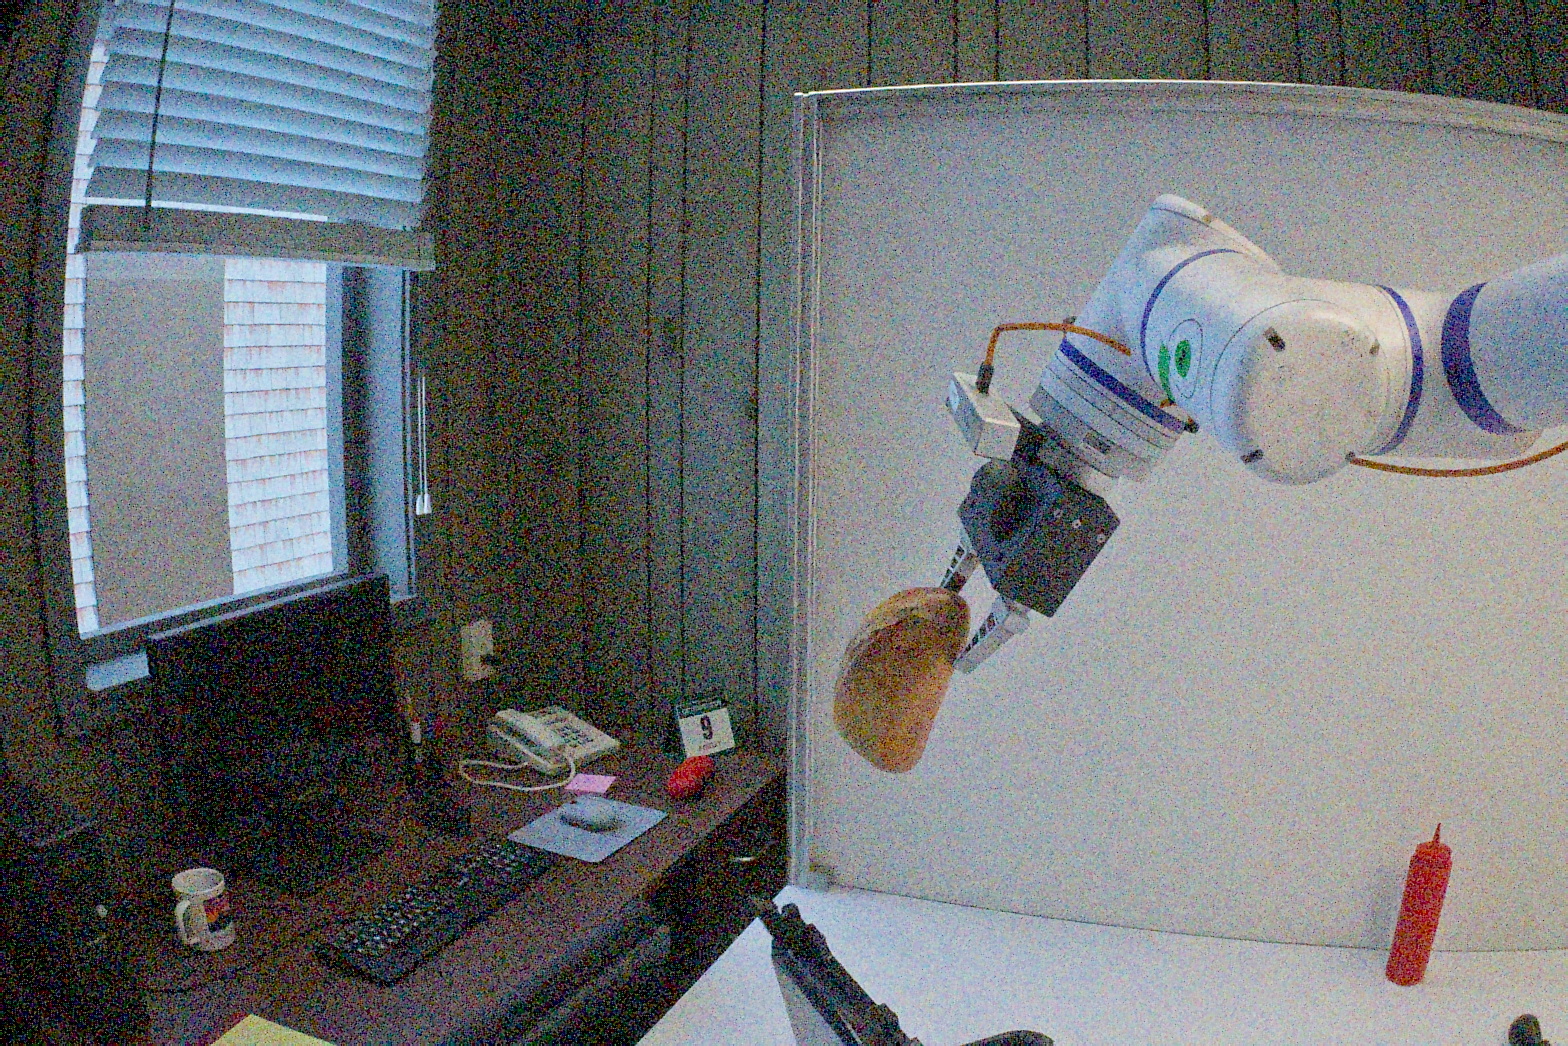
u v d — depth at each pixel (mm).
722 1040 1094
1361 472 1173
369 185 1801
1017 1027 1122
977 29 1923
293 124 1604
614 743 2177
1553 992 1031
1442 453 588
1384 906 1218
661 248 2201
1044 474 706
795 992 814
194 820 1361
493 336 2288
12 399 1201
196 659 1375
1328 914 1245
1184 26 1795
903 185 1313
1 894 1005
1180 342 581
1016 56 1907
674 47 2132
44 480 1255
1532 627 1118
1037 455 715
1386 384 531
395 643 2055
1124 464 686
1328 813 1232
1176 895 1311
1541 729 1125
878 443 1369
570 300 2289
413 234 1895
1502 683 1139
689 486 2250
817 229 1346
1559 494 1089
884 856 1443
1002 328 696
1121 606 1292
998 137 1265
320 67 1623
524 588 2428
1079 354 682
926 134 1294
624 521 2314
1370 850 1218
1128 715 1305
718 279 2167
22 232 1172
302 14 1557
